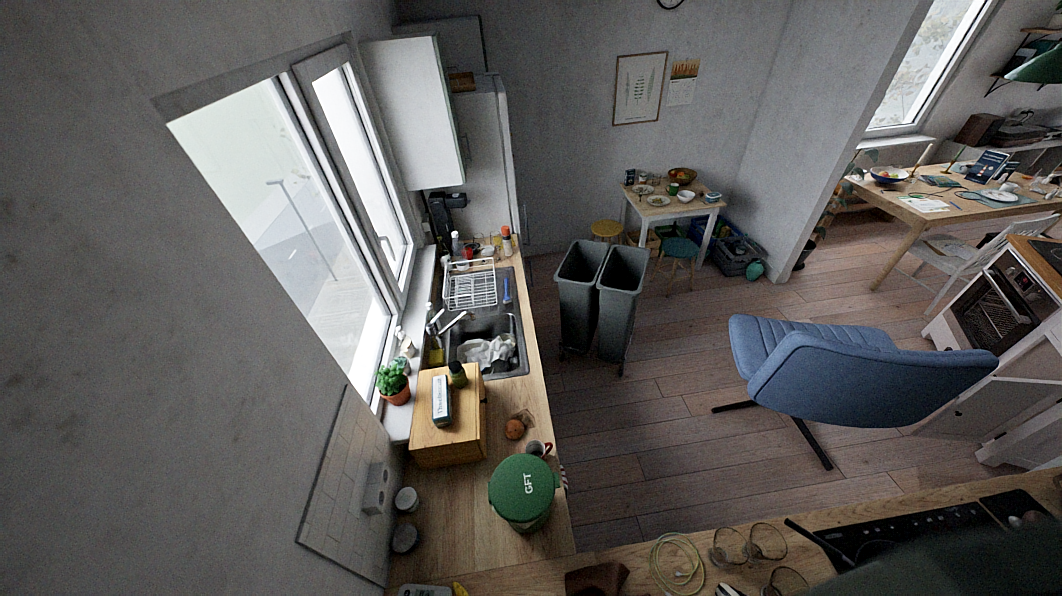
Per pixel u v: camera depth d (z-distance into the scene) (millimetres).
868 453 2190
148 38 585
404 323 1770
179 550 518
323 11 1278
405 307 1860
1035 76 2439
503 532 1203
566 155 3339
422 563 1154
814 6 2614
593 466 2245
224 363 642
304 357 879
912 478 2070
